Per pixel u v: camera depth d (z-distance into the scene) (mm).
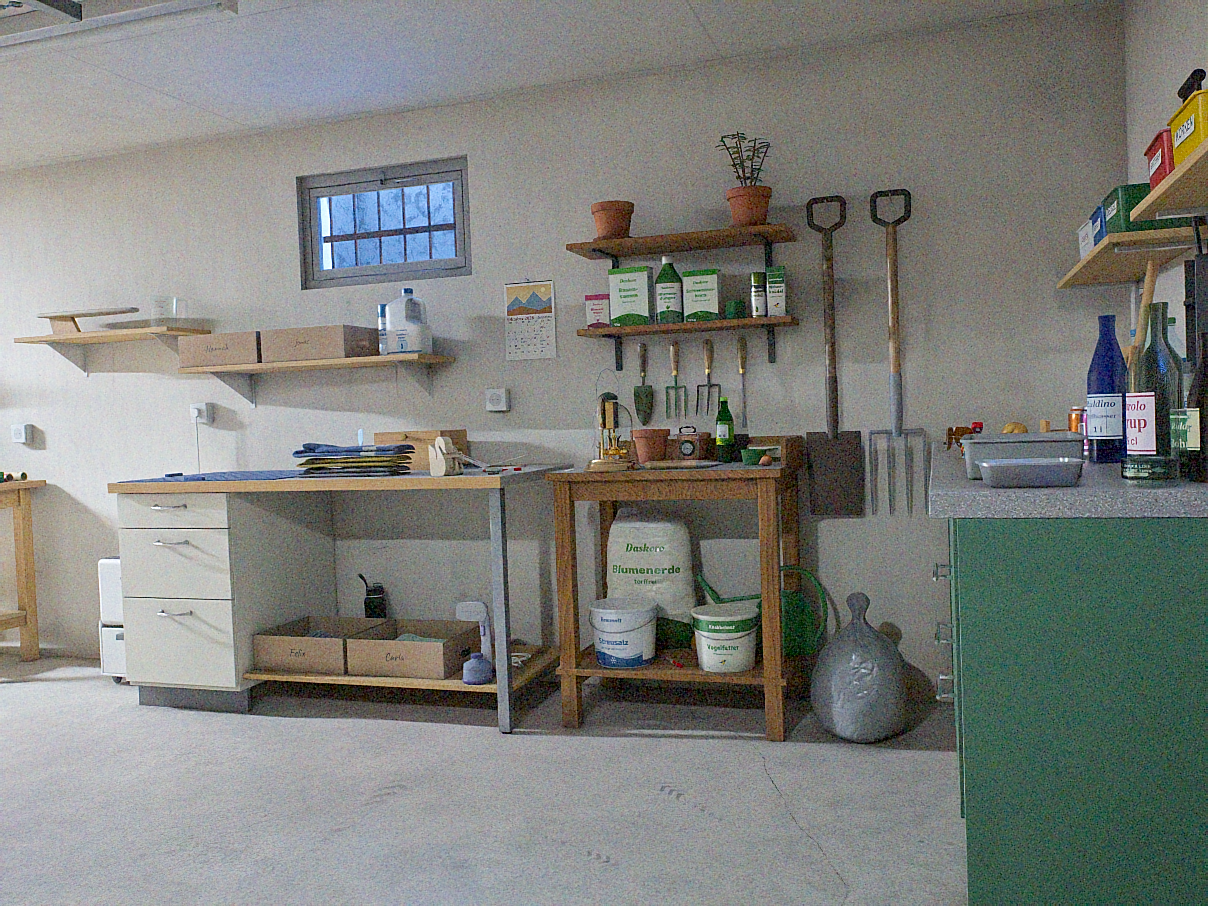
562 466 3792
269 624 3837
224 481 3591
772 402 3662
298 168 4248
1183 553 1433
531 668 3598
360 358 3839
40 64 3403
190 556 3687
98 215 4591
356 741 3324
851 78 3527
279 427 4332
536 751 3157
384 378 4161
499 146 3956
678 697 3691
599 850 2424
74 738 3475
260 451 4368
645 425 3774
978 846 1538
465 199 4041
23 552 4660
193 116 4033
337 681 3558
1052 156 3336
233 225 4363
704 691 3757
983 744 1529
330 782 2954
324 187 4248
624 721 3429
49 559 4768
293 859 2439
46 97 3739
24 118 3976
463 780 2928
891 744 3096
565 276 3893
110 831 2653
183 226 4446
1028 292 3377
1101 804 1481
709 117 3690
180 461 4504
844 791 2735
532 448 3966
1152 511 1443
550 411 3936
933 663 3523
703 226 3714
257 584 3776
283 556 3930
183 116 4028
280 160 4275
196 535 3674
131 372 4570
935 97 3443
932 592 3514
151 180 4490
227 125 4171
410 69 3589
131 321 4558
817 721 3349
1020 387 3397
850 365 3569
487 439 4026
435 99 3936
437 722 3499
